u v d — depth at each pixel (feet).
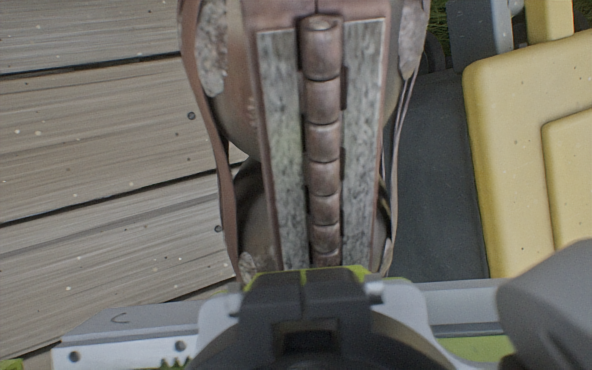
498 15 1.552
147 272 1.378
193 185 1.407
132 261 1.357
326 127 0.427
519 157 1.492
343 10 0.391
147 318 0.485
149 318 0.484
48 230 1.261
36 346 1.280
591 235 1.607
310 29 0.372
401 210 2.099
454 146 1.696
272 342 0.272
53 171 1.251
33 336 1.274
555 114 1.536
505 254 1.538
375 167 0.498
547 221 1.573
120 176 1.319
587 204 1.583
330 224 0.509
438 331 0.475
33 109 1.219
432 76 2.784
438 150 1.775
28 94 1.212
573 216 1.561
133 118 1.318
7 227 1.226
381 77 0.431
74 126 1.260
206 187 1.425
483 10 1.577
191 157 1.396
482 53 1.624
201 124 1.399
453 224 1.822
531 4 1.565
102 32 1.267
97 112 1.280
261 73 0.407
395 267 2.284
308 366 0.255
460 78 1.874
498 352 0.424
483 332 0.468
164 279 1.400
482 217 1.564
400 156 1.991
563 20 1.551
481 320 0.494
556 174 1.517
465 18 1.644
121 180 1.322
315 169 0.461
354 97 0.433
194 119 1.389
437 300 0.495
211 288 1.479
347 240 0.557
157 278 1.392
